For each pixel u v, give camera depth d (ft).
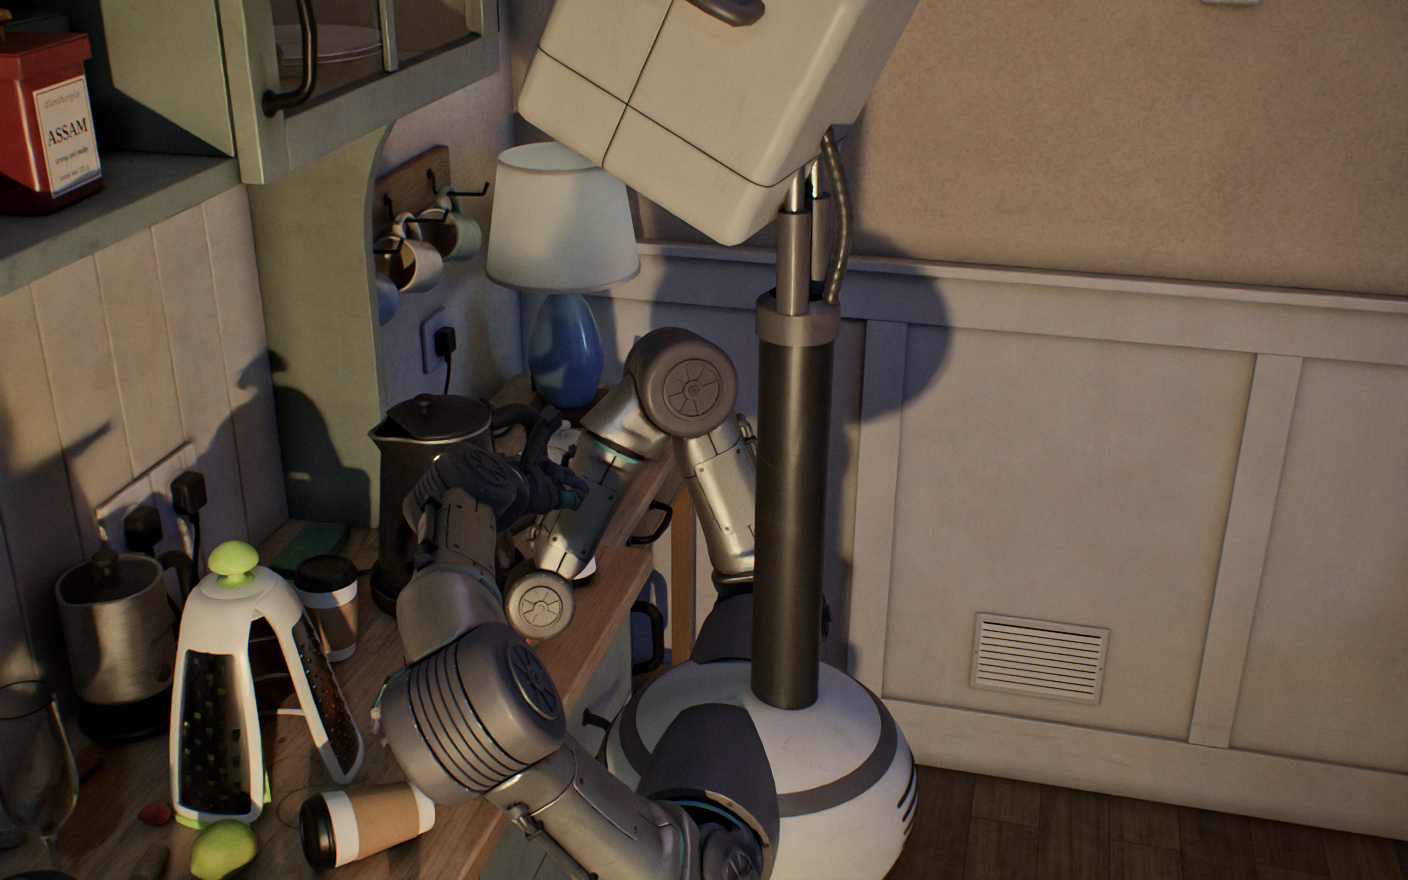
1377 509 7.945
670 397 3.923
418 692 2.685
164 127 3.668
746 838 3.287
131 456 4.953
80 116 3.240
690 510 8.500
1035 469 8.365
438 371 7.663
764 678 3.589
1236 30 7.163
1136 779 8.982
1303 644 8.379
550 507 3.649
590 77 2.916
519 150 7.670
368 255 5.499
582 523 4.013
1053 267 7.875
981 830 8.768
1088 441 8.213
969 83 7.595
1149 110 7.420
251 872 4.110
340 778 4.439
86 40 3.231
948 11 7.476
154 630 4.579
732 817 3.299
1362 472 7.883
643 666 8.655
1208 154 7.433
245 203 5.476
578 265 7.334
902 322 8.174
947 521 8.644
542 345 7.756
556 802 2.807
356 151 5.309
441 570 2.878
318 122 3.898
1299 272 7.555
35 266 2.977
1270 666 8.488
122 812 4.350
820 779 3.484
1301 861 8.514
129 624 4.501
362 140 5.285
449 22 5.017
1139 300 7.775
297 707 4.798
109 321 4.754
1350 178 7.305
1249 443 7.942
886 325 8.204
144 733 4.646
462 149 7.654
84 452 4.702
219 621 4.161
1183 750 8.814
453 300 7.755
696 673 3.782
